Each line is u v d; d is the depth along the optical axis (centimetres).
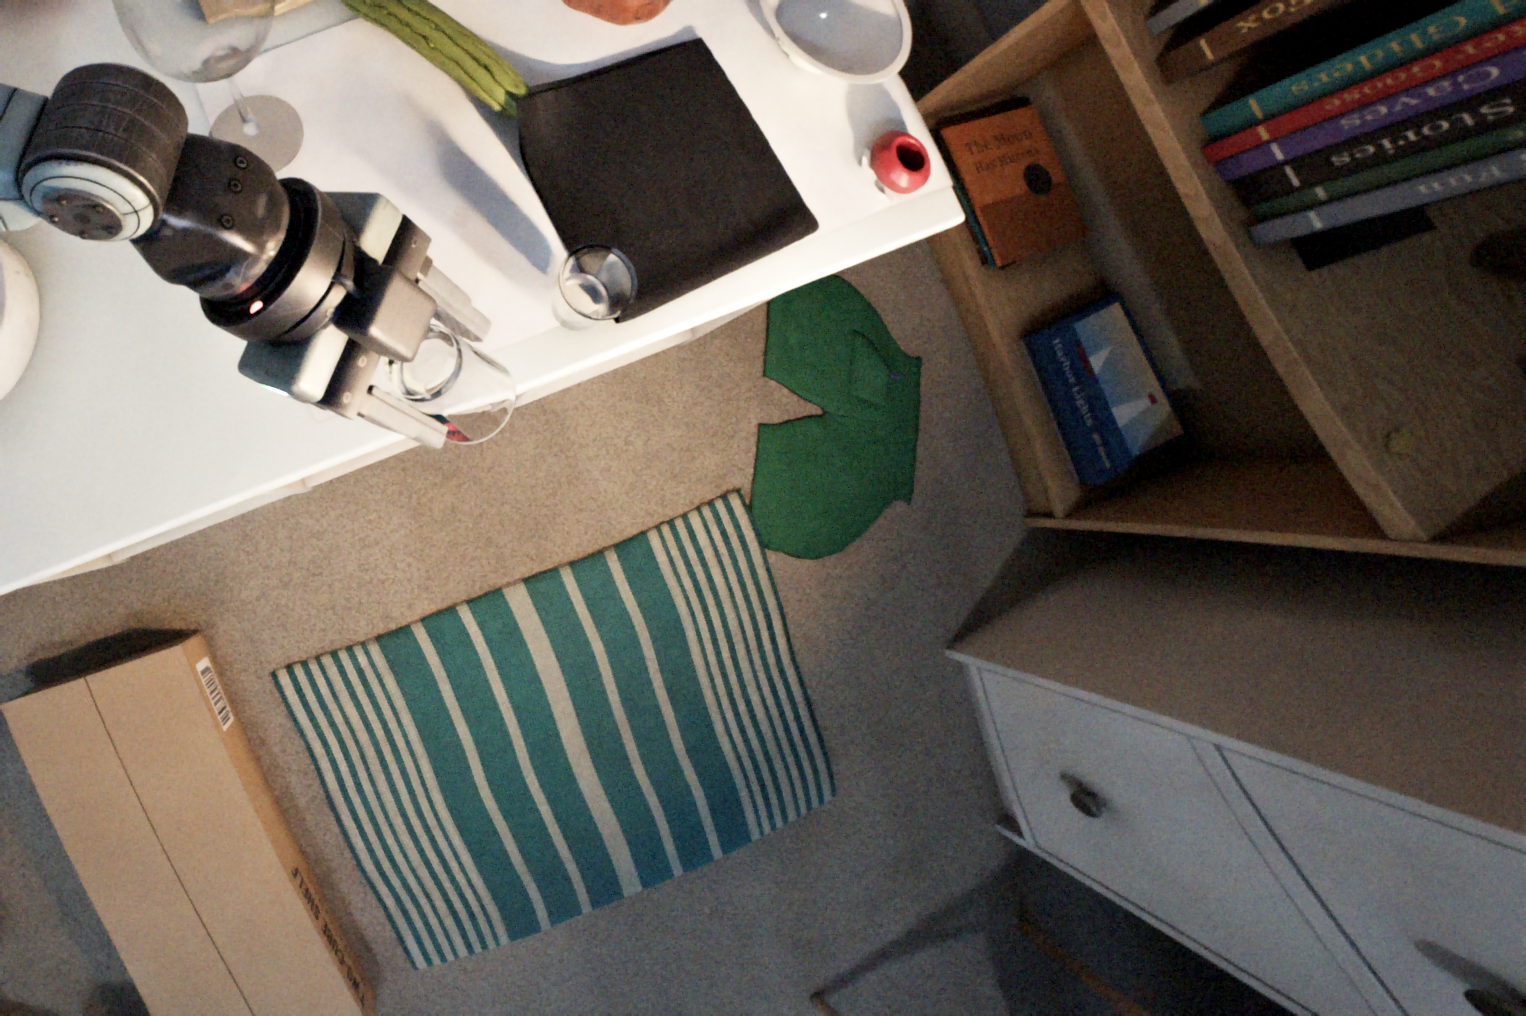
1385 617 73.8
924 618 105.9
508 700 104.3
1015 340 100.6
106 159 15.8
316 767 103.3
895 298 110.1
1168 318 94.7
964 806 103.3
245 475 45.4
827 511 106.2
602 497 107.3
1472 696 62.8
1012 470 107.9
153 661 94.6
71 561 44.9
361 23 47.8
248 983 90.7
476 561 106.5
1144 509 88.8
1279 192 64.9
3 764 103.2
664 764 103.5
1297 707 65.4
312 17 47.9
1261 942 71.3
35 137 16.0
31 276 45.7
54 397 45.7
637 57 47.4
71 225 17.5
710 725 104.0
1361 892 61.6
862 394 107.5
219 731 94.5
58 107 16.0
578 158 46.6
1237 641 76.0
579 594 105.5
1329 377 65.8
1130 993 101.0
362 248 23.8
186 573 106.1
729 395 108.6
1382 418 65.4
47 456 45.4
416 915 101.4
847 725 104.5
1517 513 64.7
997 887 102.2
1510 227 67.1
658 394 108.5
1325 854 62.3
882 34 44.1
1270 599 81.2
